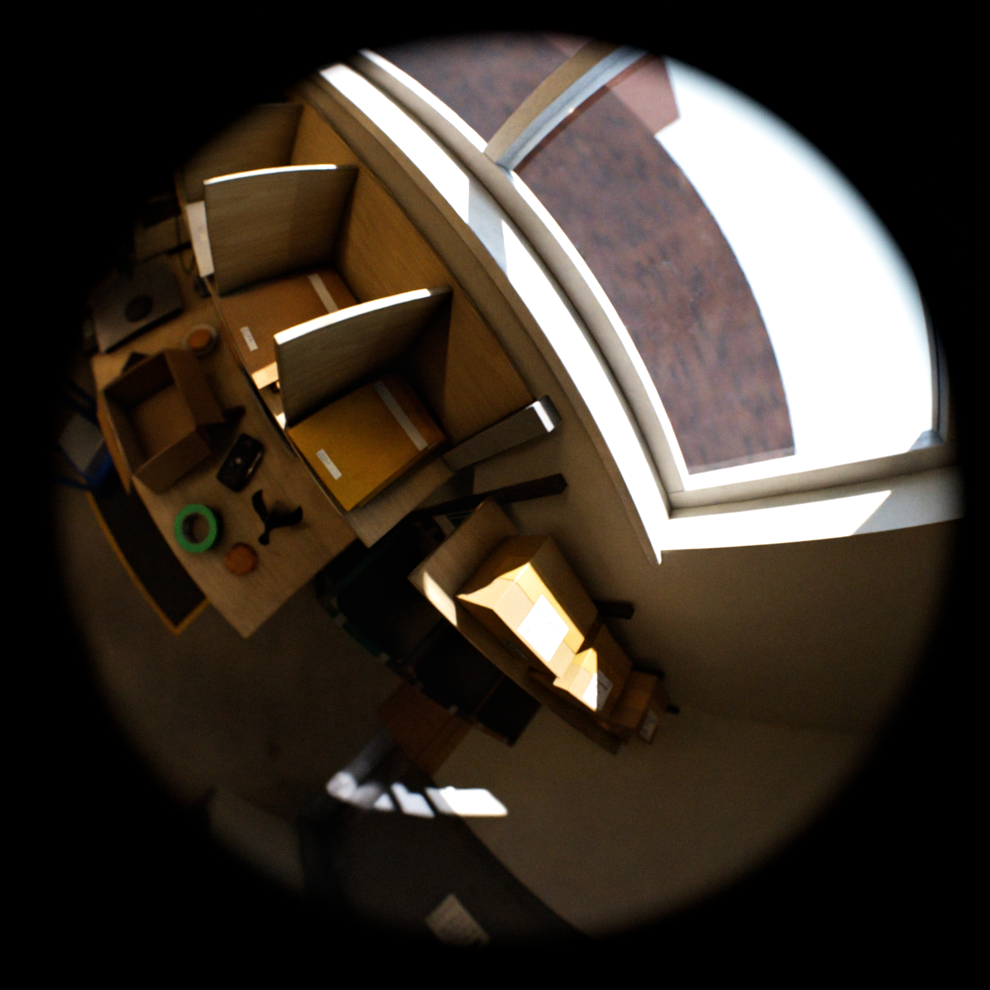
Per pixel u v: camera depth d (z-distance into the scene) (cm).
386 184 26.6
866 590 19.2
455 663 112.4
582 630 48.2
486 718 109.7
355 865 59.5
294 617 122.7
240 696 90.7
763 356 200.9
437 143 24.5
